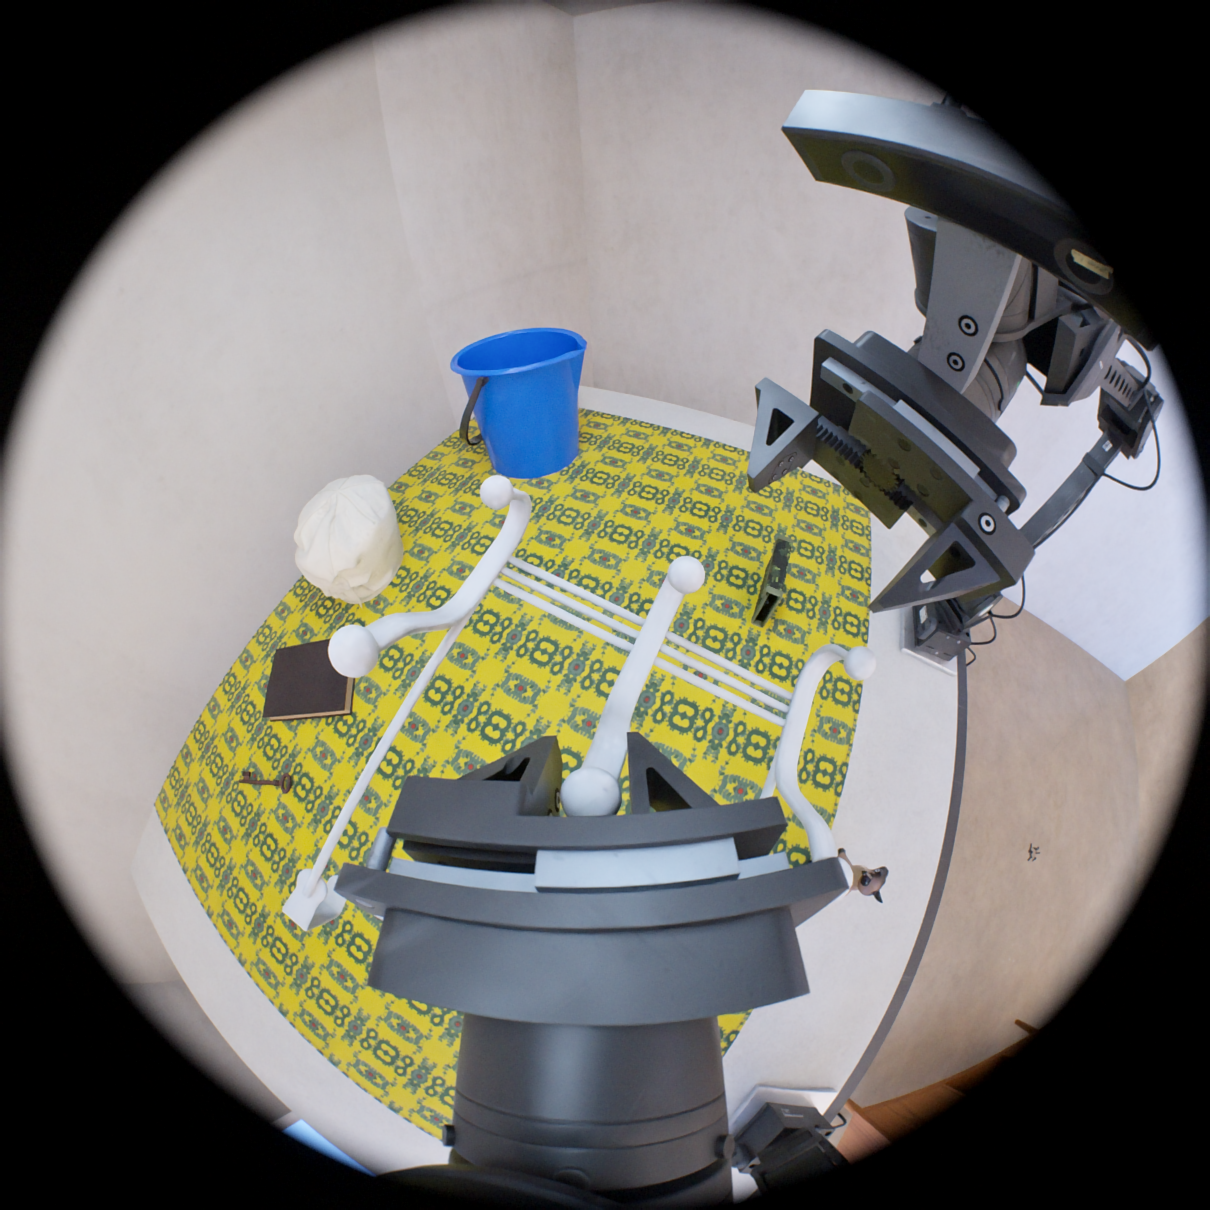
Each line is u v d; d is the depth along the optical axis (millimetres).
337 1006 240
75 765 244
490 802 73
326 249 511
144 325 236
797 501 733
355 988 266
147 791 456
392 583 647
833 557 644
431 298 882
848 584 607
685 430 891
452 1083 194
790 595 599
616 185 1038
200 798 389
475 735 489
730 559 646
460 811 71
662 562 647
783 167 714
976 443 84
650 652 188
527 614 598
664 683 525
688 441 859
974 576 90
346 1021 228
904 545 661
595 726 494
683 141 764
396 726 166
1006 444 80
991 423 83
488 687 530
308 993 241
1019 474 1065
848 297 1048
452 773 458
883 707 476
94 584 317
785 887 51
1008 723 1127
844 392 122
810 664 188
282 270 452
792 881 51
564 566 650
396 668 549
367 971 286
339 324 676
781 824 63
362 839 397
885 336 1085
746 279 1214
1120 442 138
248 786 419
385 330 811
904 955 257
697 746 471
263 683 530
